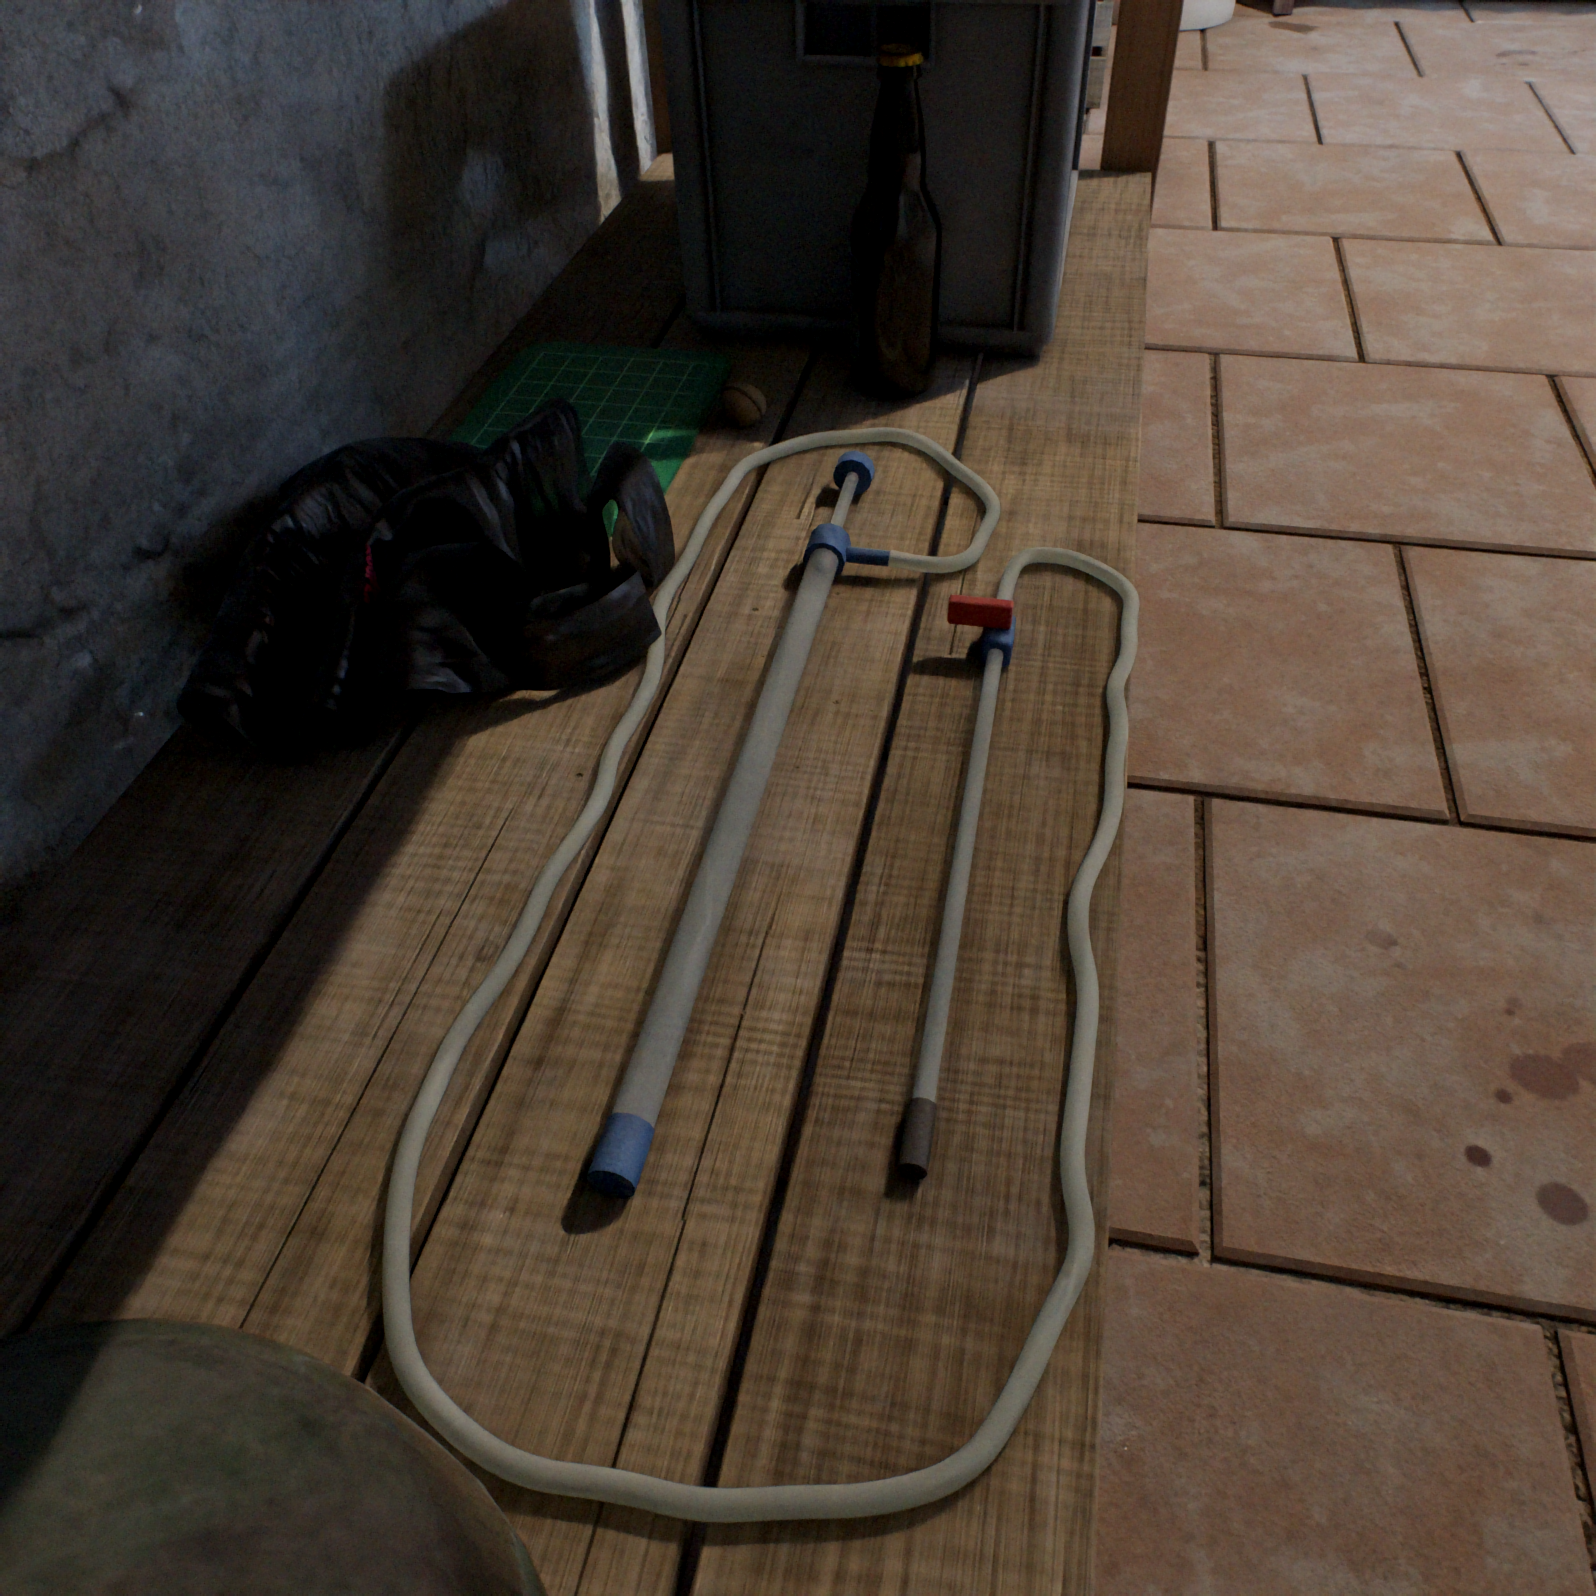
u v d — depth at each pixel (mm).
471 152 1084
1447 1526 546
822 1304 476
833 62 901
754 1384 456
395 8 935
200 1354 277
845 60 899
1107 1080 543
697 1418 448
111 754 742
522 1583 298
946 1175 513
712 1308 476
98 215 684
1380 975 755
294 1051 563
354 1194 513
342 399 927
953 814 659
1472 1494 555
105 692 734
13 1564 211
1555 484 1137
